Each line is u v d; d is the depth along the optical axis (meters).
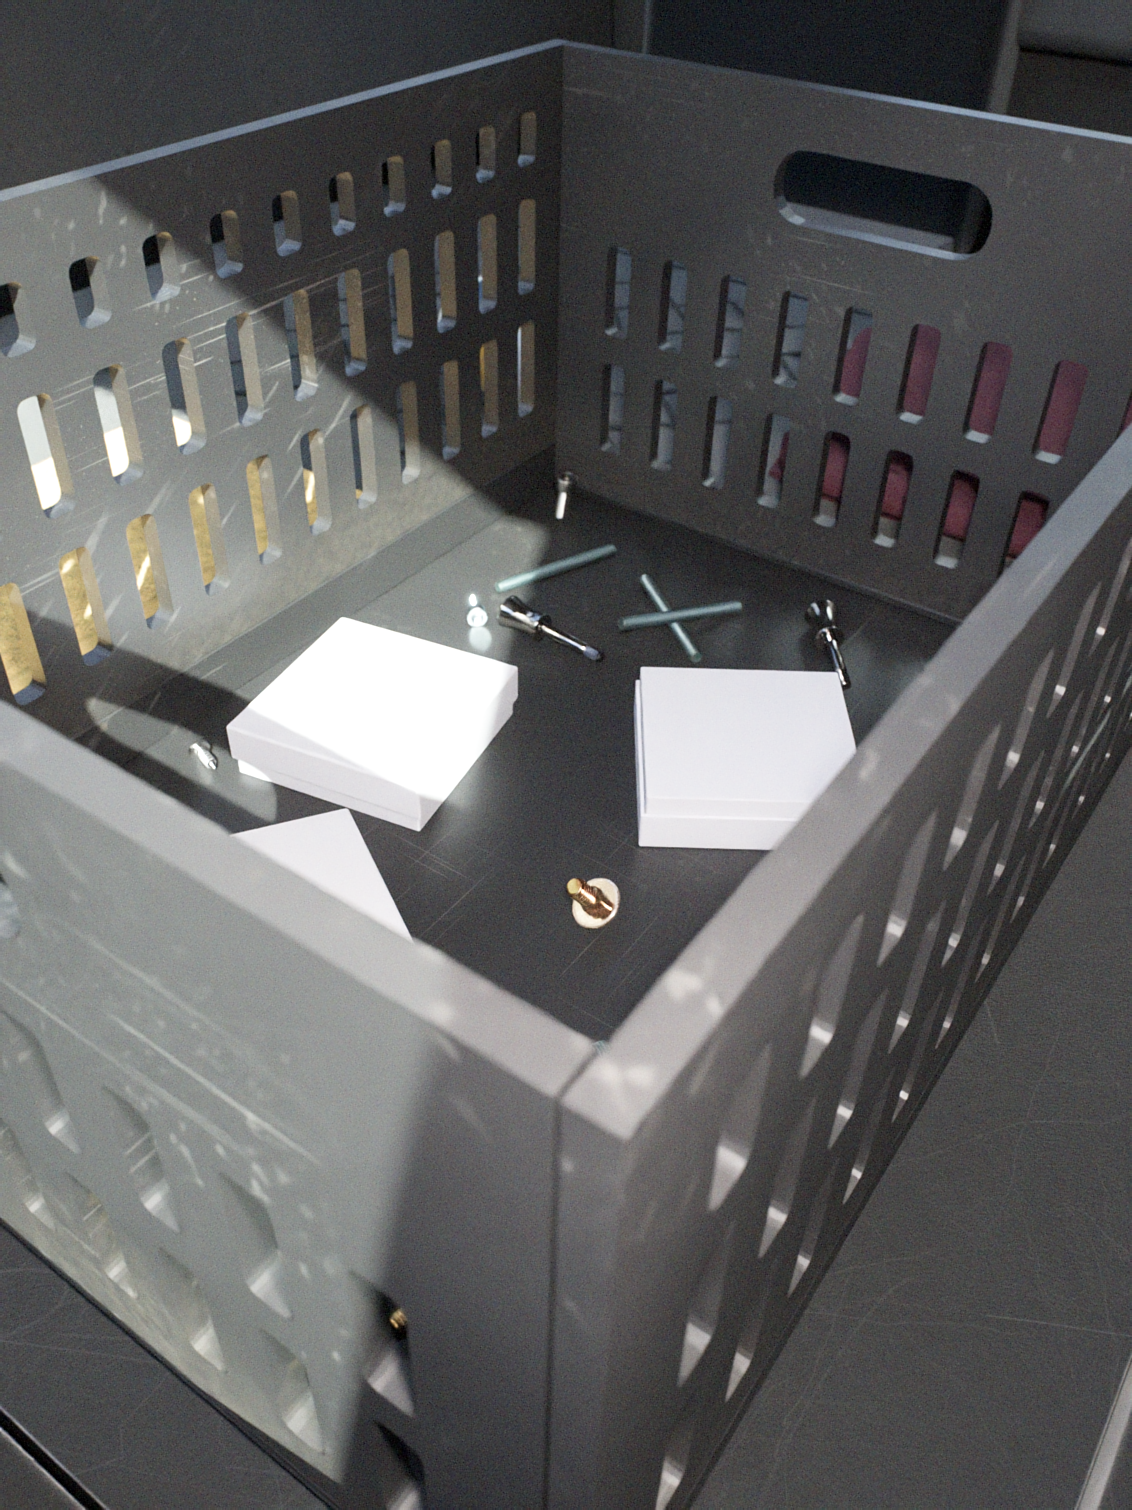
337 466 0.576
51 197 0.412
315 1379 0.270
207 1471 0.336
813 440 0.622
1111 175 0.488
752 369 0.621
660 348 0.646
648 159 0.595
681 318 0.956
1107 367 0.525
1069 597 0.258
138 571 0.666
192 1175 0.246
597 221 0.628
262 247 0.492
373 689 0.540
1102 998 0.465
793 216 0.576
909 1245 0.389
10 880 0.219
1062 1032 0.453
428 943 0.465
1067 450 0.552
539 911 0.478
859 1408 0.352
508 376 0.658
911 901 0.244
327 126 0.495
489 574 0.659
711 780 0.499
